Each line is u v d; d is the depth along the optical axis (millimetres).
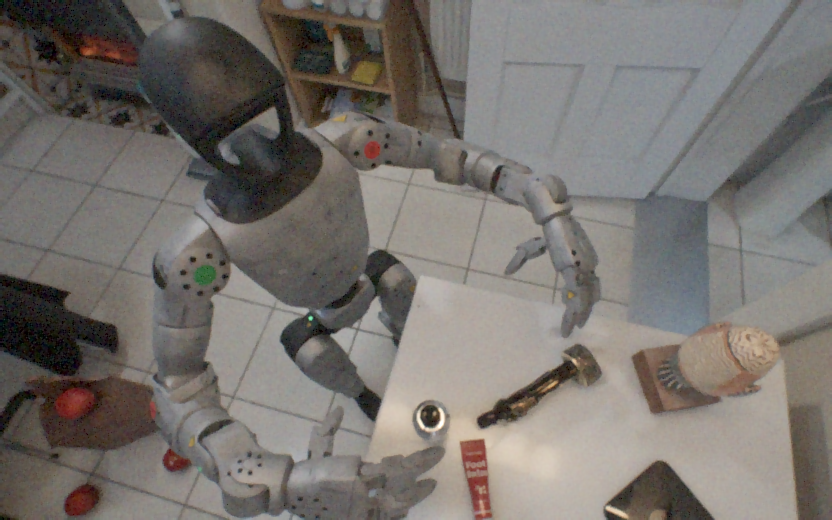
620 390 657
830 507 637
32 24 1772
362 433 1459
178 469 1383
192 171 1948
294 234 547
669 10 1101
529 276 1697
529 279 1692
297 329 881
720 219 1787
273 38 1576
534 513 589
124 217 1875
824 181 1463
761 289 1646
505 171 616
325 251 602
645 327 700
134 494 1397
